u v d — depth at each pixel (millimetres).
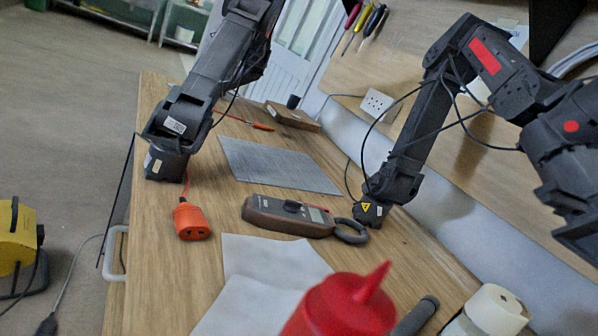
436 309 474
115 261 1106
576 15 585
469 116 427
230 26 578
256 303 371
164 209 471
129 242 413
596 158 298
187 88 525
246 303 368
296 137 1034
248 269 423
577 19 585
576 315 516
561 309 532
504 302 384
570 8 571
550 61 607
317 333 175
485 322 380
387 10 1033
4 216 1006
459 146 726
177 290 355
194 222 429
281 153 849
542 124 339
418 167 613
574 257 517
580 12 584
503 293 403
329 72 1243
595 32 559
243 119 994
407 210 830
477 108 709
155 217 448
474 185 678
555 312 538
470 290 592
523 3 673
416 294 517
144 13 5571
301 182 733
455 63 586
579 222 268
